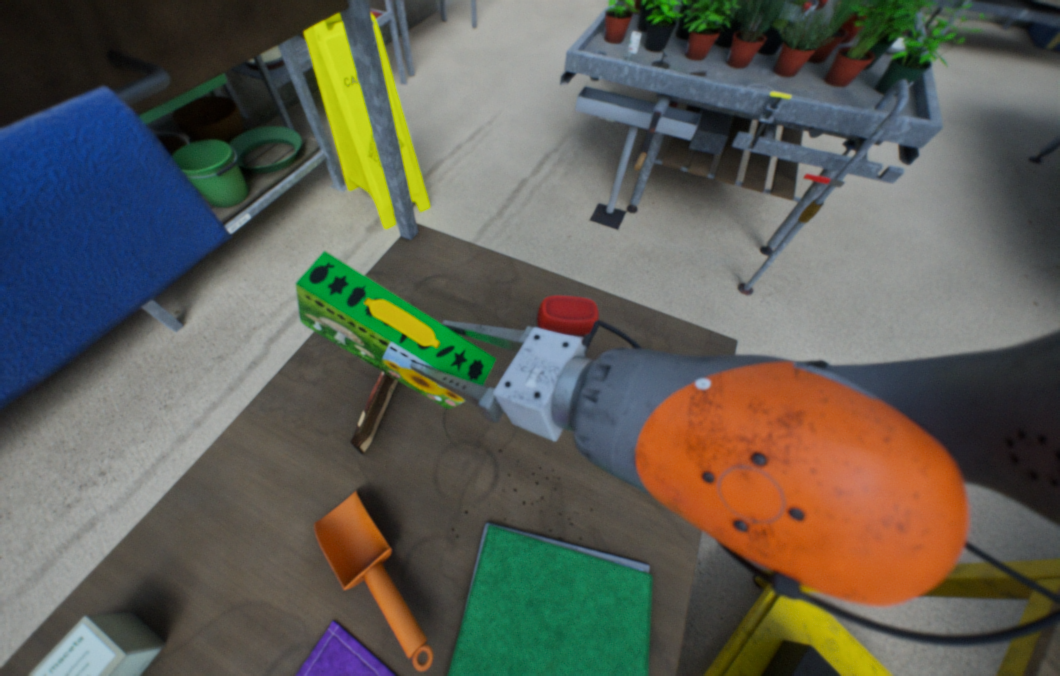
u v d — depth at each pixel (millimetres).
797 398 219
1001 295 1813
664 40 1512
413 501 554
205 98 1970
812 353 1632
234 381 1528
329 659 455
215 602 487
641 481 268
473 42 3247
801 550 205
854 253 1955
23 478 1326
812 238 2011
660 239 1993
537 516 545
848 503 192
